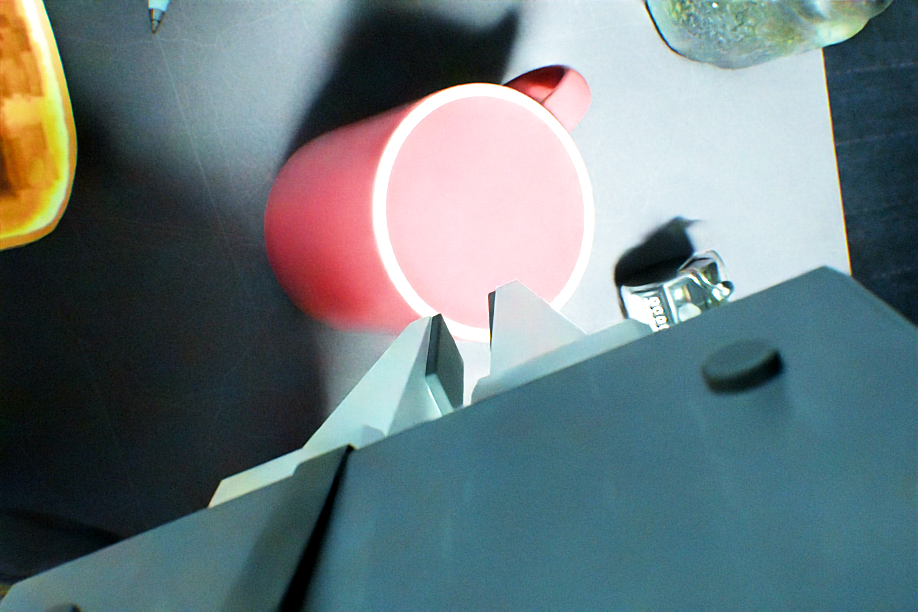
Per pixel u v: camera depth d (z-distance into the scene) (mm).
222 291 375
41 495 344
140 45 361
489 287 319
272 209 375
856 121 1875
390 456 95
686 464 71
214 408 373
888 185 1917
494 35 433
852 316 81
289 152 388
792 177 520
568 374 95
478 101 316
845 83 1861
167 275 365
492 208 320
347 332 395
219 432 374
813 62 528
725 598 56
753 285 506
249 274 380
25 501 342
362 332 377
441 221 311
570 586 63
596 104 459
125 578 94
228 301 376
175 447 366
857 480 61
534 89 389
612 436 79
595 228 459
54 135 327
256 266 381
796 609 53
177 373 367
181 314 367
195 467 370
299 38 390
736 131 501
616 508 69
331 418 143
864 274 1883
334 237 324
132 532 359
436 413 158
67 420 348
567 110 345
